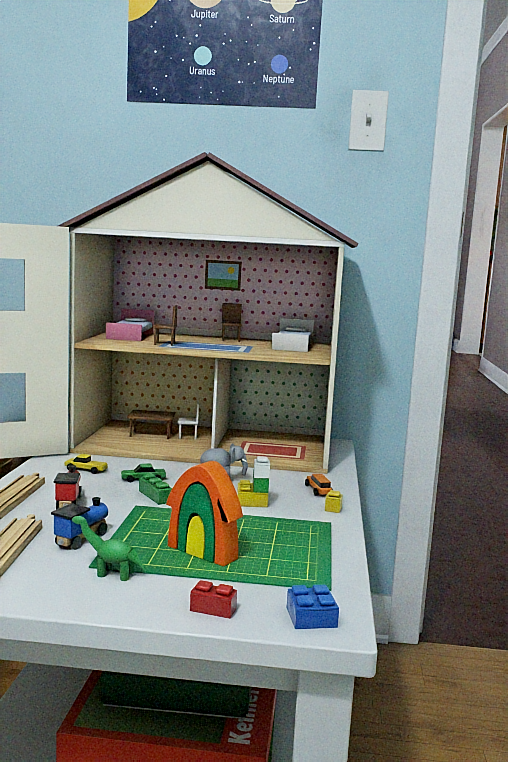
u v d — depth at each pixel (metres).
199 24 1.492
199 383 1.574
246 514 1.107
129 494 1.167
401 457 1.615
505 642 1.704
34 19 1.525
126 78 1.528
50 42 1.530
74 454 1.366
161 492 1.126
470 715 1.425
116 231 1.289
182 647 0.763
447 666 1.592
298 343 1.386
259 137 1.522
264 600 0.840
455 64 1.442
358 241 1.540
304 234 1.259
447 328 1.537
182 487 0.939
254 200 1.257
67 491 1.069
